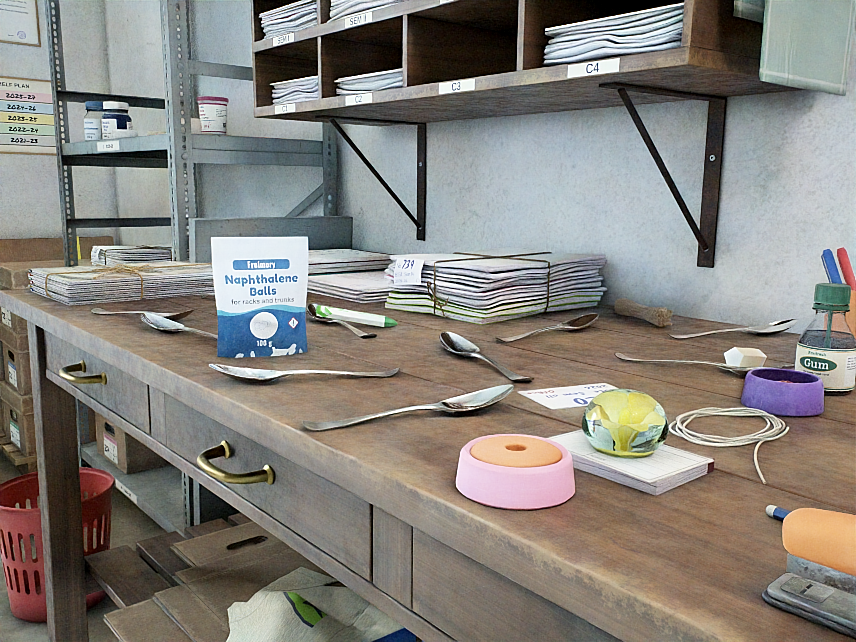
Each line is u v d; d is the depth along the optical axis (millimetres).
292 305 954
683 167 1280
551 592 454
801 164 1137
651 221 1336
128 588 1481
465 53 1348
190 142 1767
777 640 369
